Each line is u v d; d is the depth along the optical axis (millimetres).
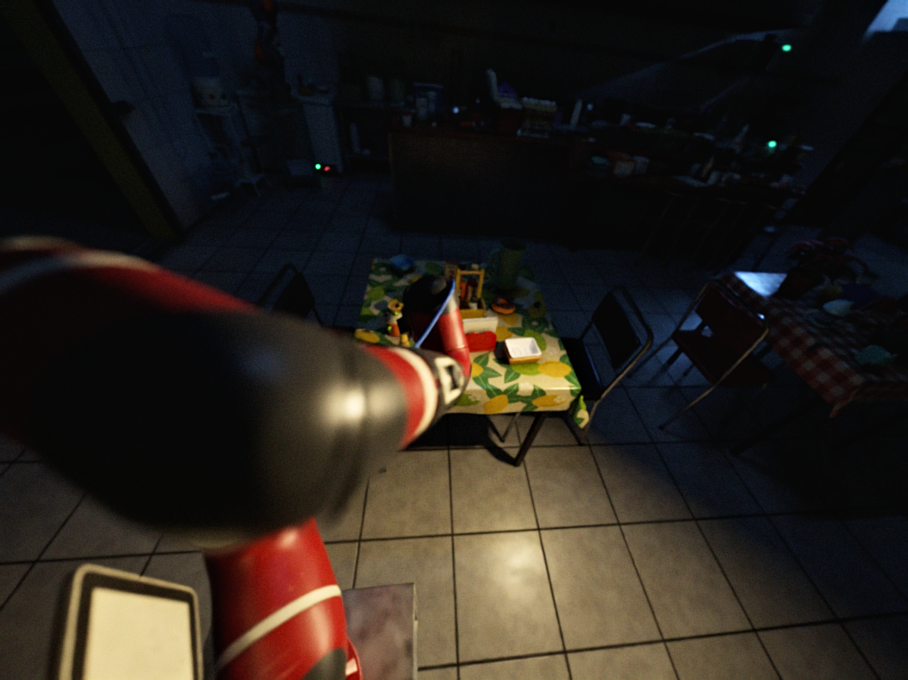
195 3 3012
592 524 1439
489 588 1236
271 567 371
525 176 3011
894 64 3482
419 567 1262
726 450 1786
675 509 1523
